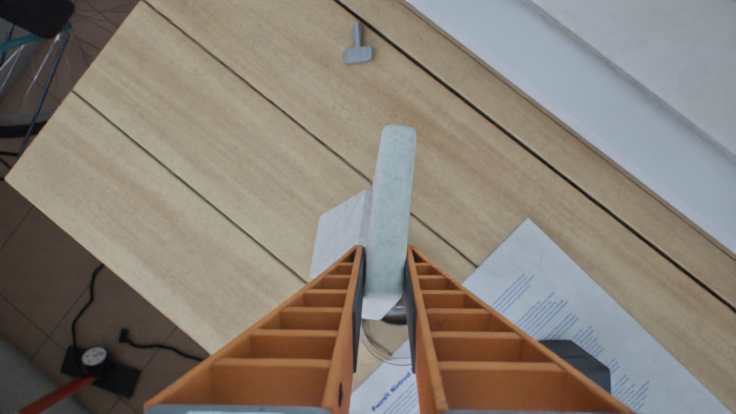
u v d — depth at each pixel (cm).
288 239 45.1
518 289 43.6
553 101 34.0
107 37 124.3
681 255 42.8
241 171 45.4
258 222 45.3
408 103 44.4
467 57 44.1
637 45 32.4
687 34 32.2
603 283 43.2
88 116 46.4
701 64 32.2
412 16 44.4
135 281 46.1
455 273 44.1
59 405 119.6
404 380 44.2
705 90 32.1
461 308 12.7
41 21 76.7
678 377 42.6
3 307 125.8
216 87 45.6
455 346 10.0
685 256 42.7
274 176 45.2
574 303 43.3
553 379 8.6
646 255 43.0
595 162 43.3
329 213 23.7
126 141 46.2
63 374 124.6
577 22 32.7
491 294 43.7
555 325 43.4
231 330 45.4
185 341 122.6
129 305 123.6
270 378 8.9
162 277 45.9
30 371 122.5
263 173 45.3
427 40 44.3
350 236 20.3
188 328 45.7
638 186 43.1
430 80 44.3
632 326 42.9
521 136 43.7
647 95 33.2
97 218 46.3
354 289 13.0
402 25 44.5
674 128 33.1
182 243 45.8
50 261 125.0
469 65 44.1
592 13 32.7
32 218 125.4
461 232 44.0
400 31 44.5
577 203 43.4
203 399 8.8
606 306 43.1
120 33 46.3
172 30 45.9
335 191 44.8
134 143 46.2
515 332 10.2
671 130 33.2
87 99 46.5
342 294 12.7
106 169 46.3
